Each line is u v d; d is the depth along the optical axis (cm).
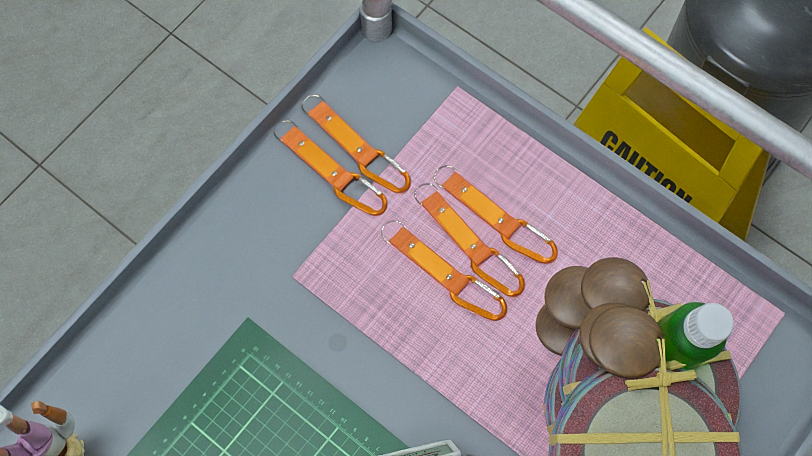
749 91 131.0
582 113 119.2
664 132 111.3
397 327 68.6
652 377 52.9
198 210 71.9
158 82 172.1
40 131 169.2
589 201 71.6
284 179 72.8
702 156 130.1
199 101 170.6
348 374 67.7
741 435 65.8
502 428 66.1
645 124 112.7
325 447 65.7
